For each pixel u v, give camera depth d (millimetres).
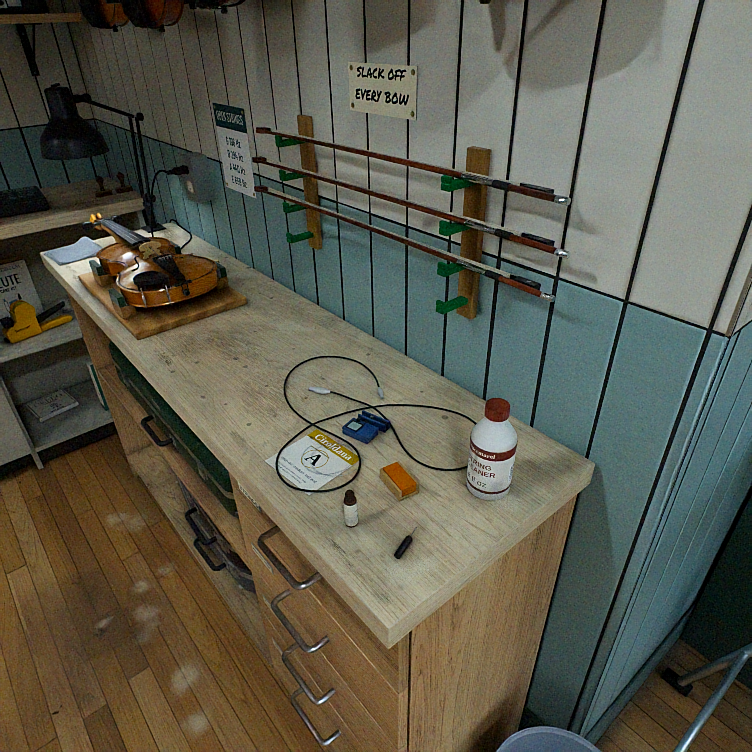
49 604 1595
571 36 601
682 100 542
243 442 840
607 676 1012
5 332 1870
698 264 587
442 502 728
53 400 2236
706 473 818
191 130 1424
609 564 850
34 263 2070
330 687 969
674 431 683
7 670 1437
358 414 868
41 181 1997
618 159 611
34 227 1696
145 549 1752
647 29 543
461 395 928
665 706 1322
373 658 739
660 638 1274
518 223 746
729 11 488
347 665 842
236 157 1286
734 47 495
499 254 793
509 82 679
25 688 1395
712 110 526
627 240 638
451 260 808
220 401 931
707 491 884
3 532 1825
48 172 2000
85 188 1978
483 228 737
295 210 1074
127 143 1844
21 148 1920
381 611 598
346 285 1131
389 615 593
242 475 793
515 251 767
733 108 512
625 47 564
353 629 759
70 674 1422
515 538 705
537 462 787
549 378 805
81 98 1360
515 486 749
